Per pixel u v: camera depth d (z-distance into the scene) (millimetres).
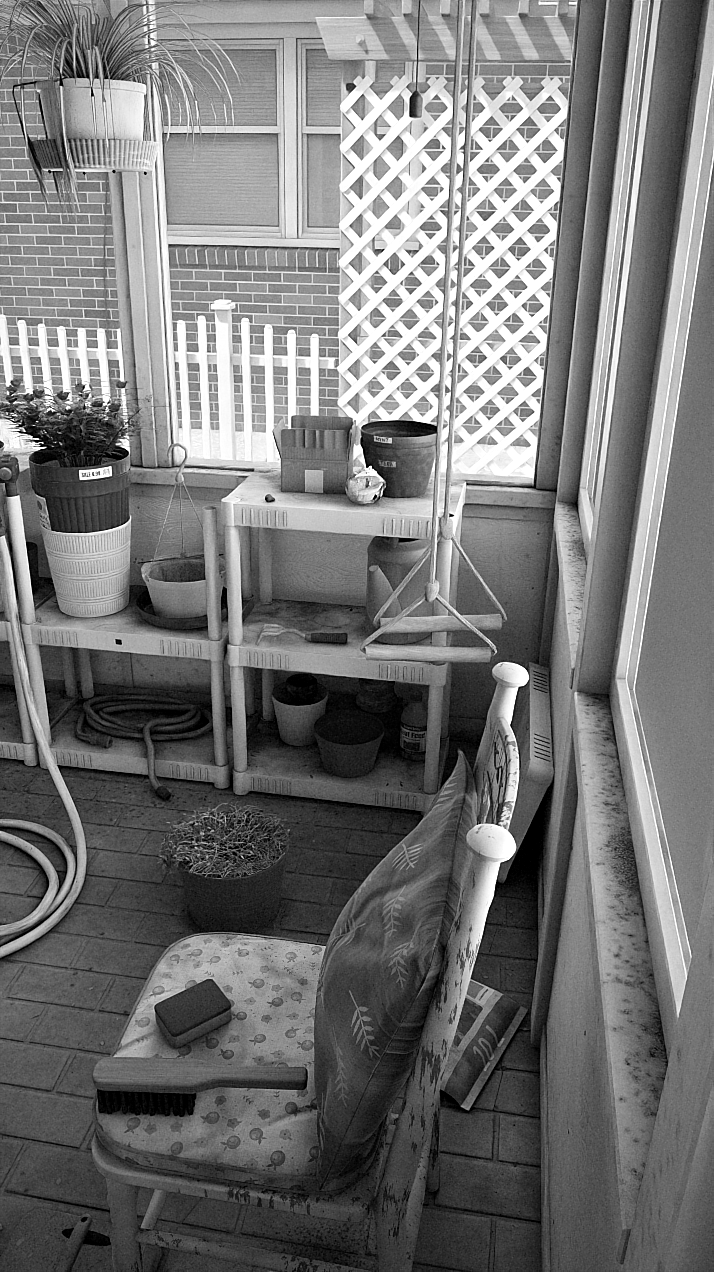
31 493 3020
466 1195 1682
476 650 1635
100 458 2648
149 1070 1244
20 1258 1535
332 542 2927
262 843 2340
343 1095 1126
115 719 2955
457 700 3079
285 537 2945
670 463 1434
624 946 1076
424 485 2520
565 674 2220
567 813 1737
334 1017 1162
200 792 2814
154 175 2585
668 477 1442
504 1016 2019
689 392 1325
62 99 1974
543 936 1901
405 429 2599
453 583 2757
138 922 2307
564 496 2651
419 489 2511
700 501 1195
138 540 3028
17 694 2830
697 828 1065
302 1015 1407
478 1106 1851
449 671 2877
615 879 1182
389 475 2471
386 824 2685
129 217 2620
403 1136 1114
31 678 2791
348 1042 1122
